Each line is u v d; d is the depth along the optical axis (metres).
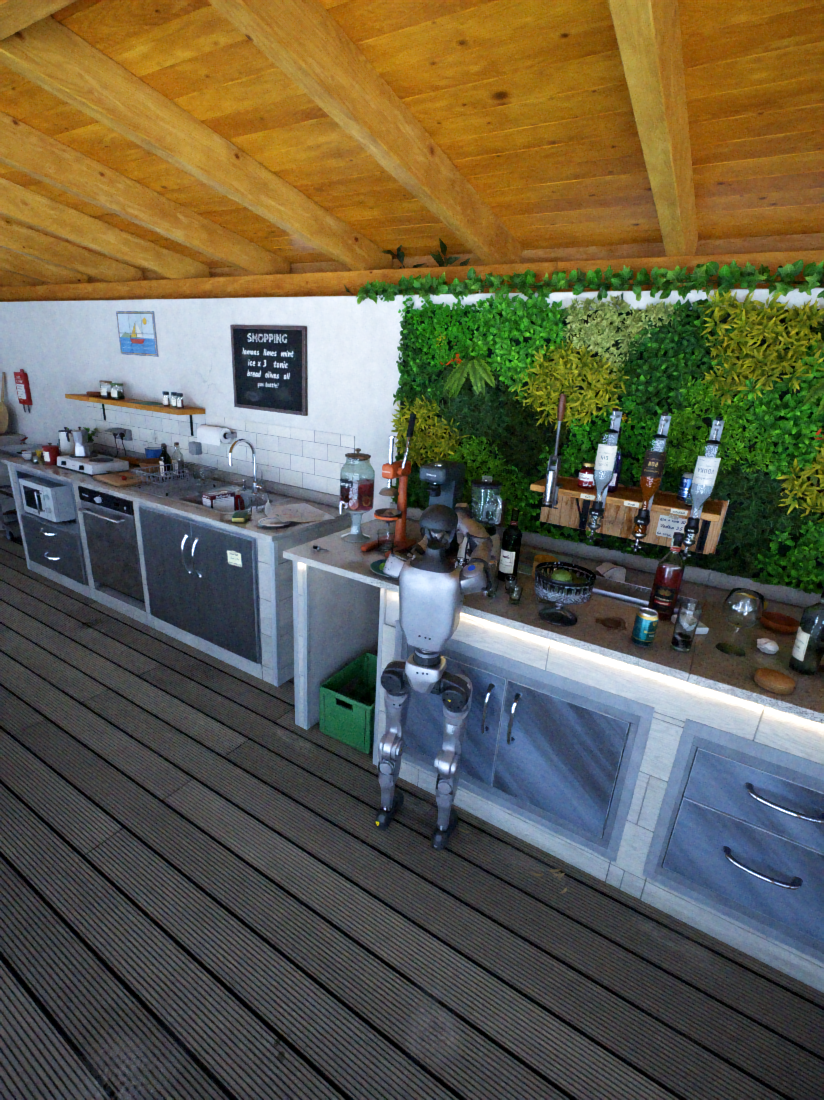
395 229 2.684
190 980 1.523
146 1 1.400
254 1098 1.288
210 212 2.806
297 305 2.986
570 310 2.202
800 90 1.388
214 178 2.033
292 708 2.749
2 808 2.048
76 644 3.215
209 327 3.396
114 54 1.633
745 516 2.065
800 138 1.574
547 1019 1.484
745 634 1.796
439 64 1.479
